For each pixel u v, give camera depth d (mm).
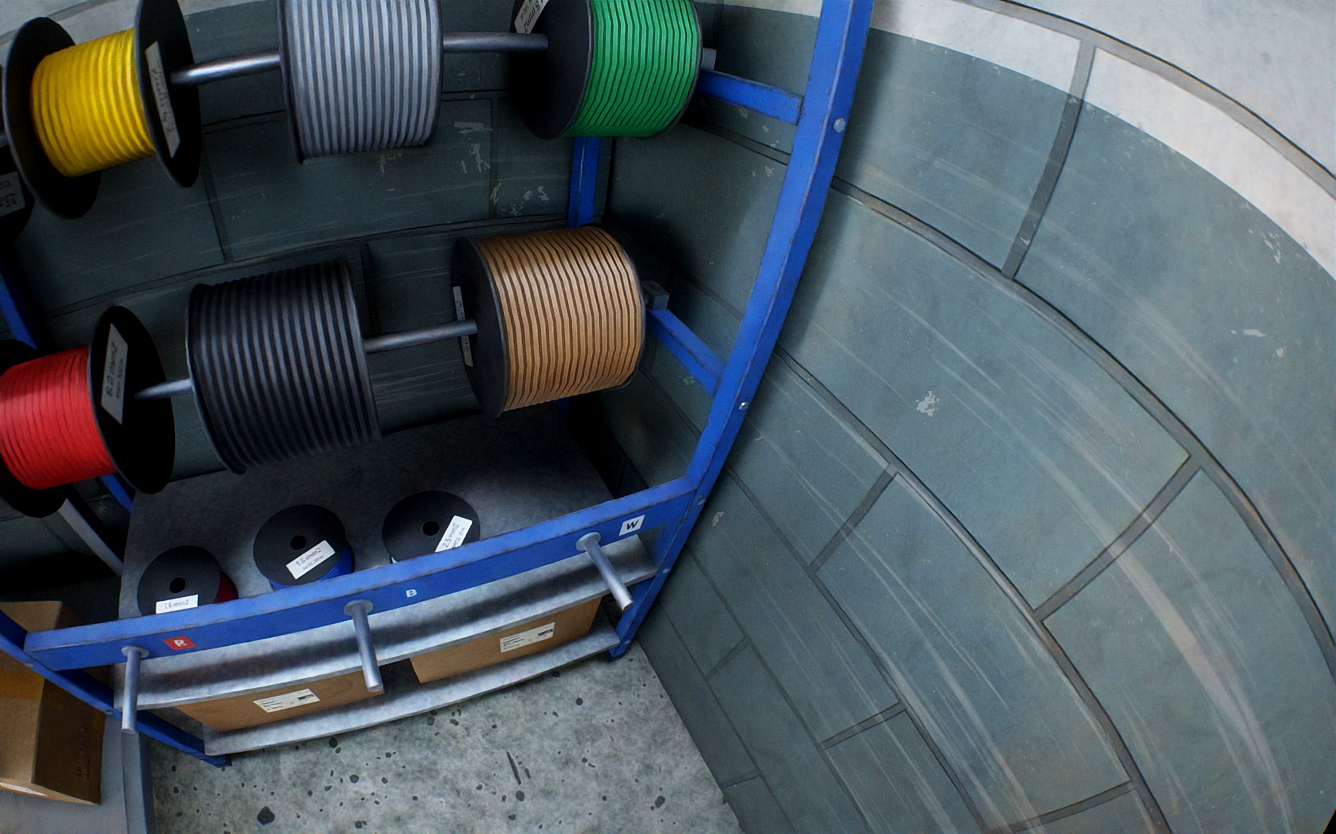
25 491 385
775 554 592
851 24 262
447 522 710
